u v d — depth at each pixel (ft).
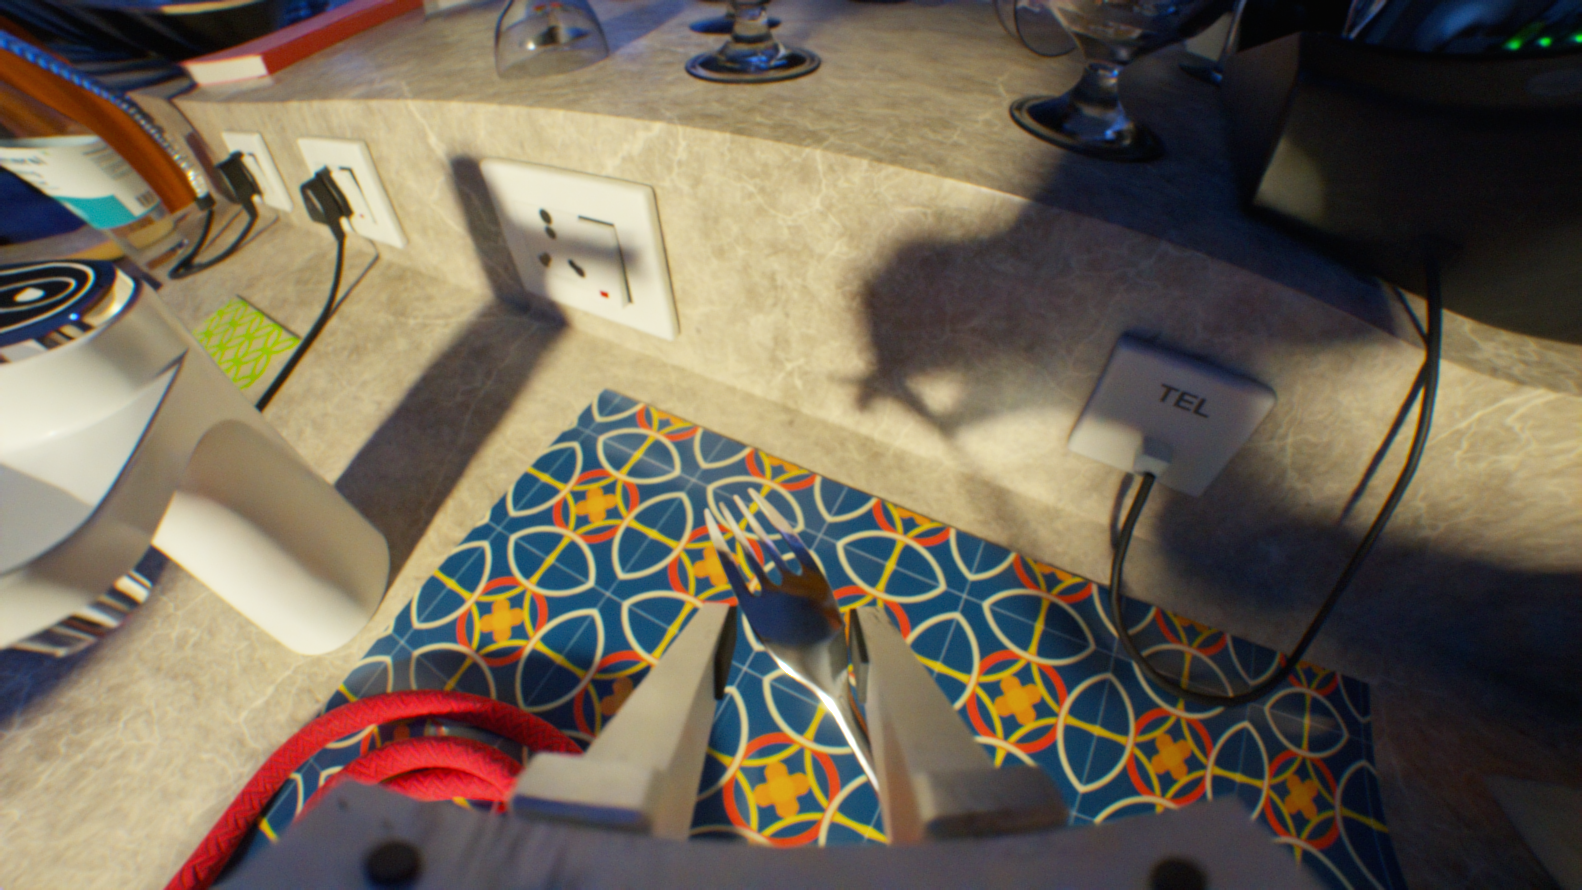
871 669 0.399
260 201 1.534
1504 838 0.498
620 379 1.051
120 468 0.288
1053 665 0.696
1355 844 0.492
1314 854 0.490
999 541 0.823
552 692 0.678
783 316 0.857
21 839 0.513
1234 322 0.537
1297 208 0.500
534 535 0.830
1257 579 0.753
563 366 1.076
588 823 0.200
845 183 0.655
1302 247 0.536
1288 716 0.611
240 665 0.656
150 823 0.513
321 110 1.043
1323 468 0.581
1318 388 0.526
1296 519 0.649
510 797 0.204
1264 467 0.629
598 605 0.759
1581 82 0.341
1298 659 0.614
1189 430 0.626
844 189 0.661
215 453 0.464
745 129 0.683
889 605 0.760
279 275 1.367
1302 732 0.592
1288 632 0.695
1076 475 0.800
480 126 0.860
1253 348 0.543
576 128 0.777
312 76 1.253
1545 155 0.350
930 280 0.695
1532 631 0.547
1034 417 0.765
